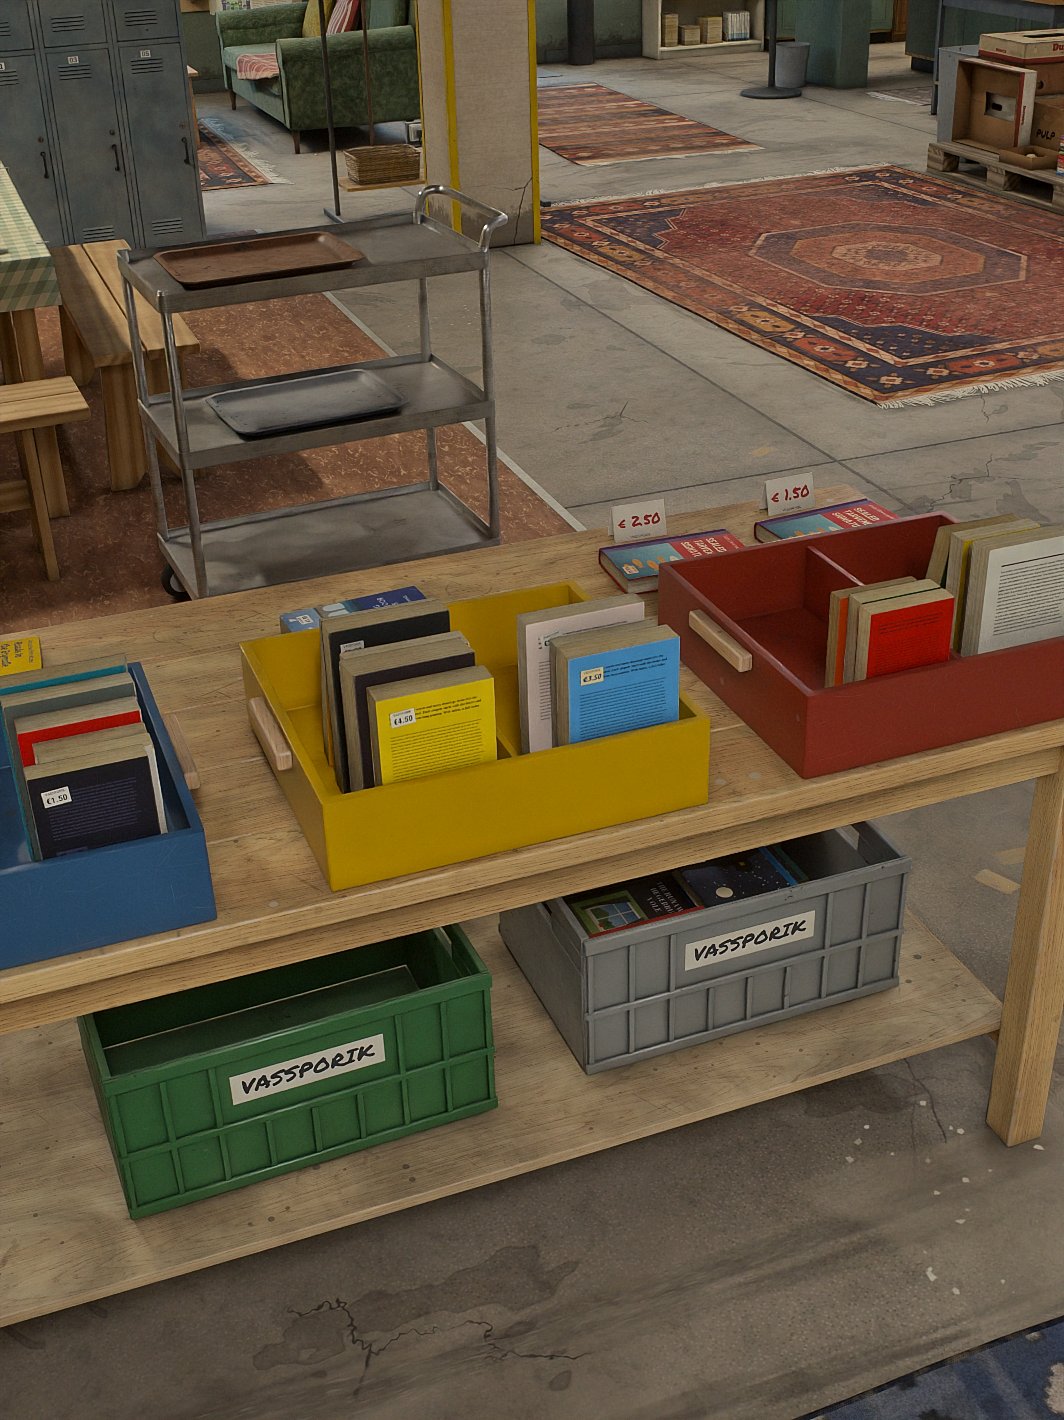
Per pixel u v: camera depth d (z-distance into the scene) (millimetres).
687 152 9108
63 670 1697
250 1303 2199
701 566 2173
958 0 9510
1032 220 7482
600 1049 2261
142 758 1587
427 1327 2156
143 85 6889
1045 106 7943
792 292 6510
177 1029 2378
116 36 6766
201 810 1868
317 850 1748
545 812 1773
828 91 10861
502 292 6646
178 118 7000
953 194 7997
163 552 4067
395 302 6563
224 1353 2128
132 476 4835
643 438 5095
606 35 12453
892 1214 2303
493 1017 2400
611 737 1767
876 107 10266
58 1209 2092
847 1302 2170
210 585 3868
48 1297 1967
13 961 1619
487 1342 2132
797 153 9020
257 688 1923
